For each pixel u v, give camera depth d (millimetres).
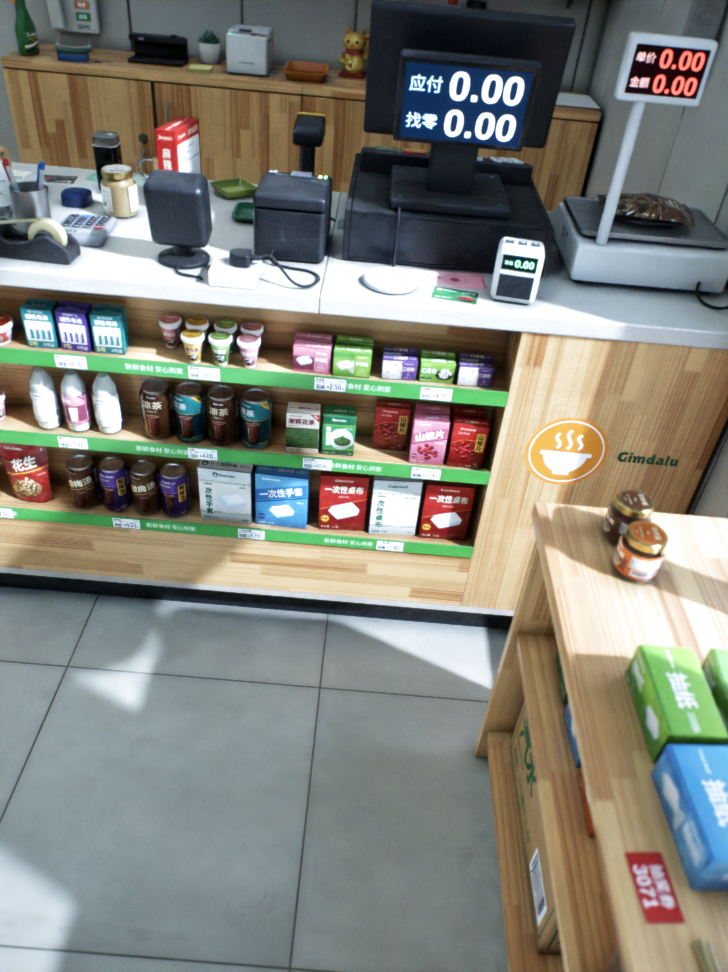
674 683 912
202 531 1781
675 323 1429
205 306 1557
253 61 2618
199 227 1407
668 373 1475
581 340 1440
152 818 1532
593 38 2754
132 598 1987
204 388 1678
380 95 1478
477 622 1987
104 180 1599
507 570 1819
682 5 2002
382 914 1422
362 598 1901
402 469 1643
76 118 2697
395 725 1745
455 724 1759
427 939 1394
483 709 1797
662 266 1503
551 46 1390
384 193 1578
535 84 1360
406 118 1421
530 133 1518
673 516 1262
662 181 2035
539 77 1433
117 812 1537
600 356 1459
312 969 1342
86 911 1388
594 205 1637
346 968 1347
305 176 1530
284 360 1573
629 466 1615
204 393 1625
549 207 2813
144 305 1561
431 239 1511
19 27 2577
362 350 1516
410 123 1428
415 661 1894
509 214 1494
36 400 1608
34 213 1475
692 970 721
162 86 2621
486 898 1459
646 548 1087
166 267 1456
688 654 950
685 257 1490
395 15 1365
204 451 1637
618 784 868
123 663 1823
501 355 1595
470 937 1402
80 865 1451
